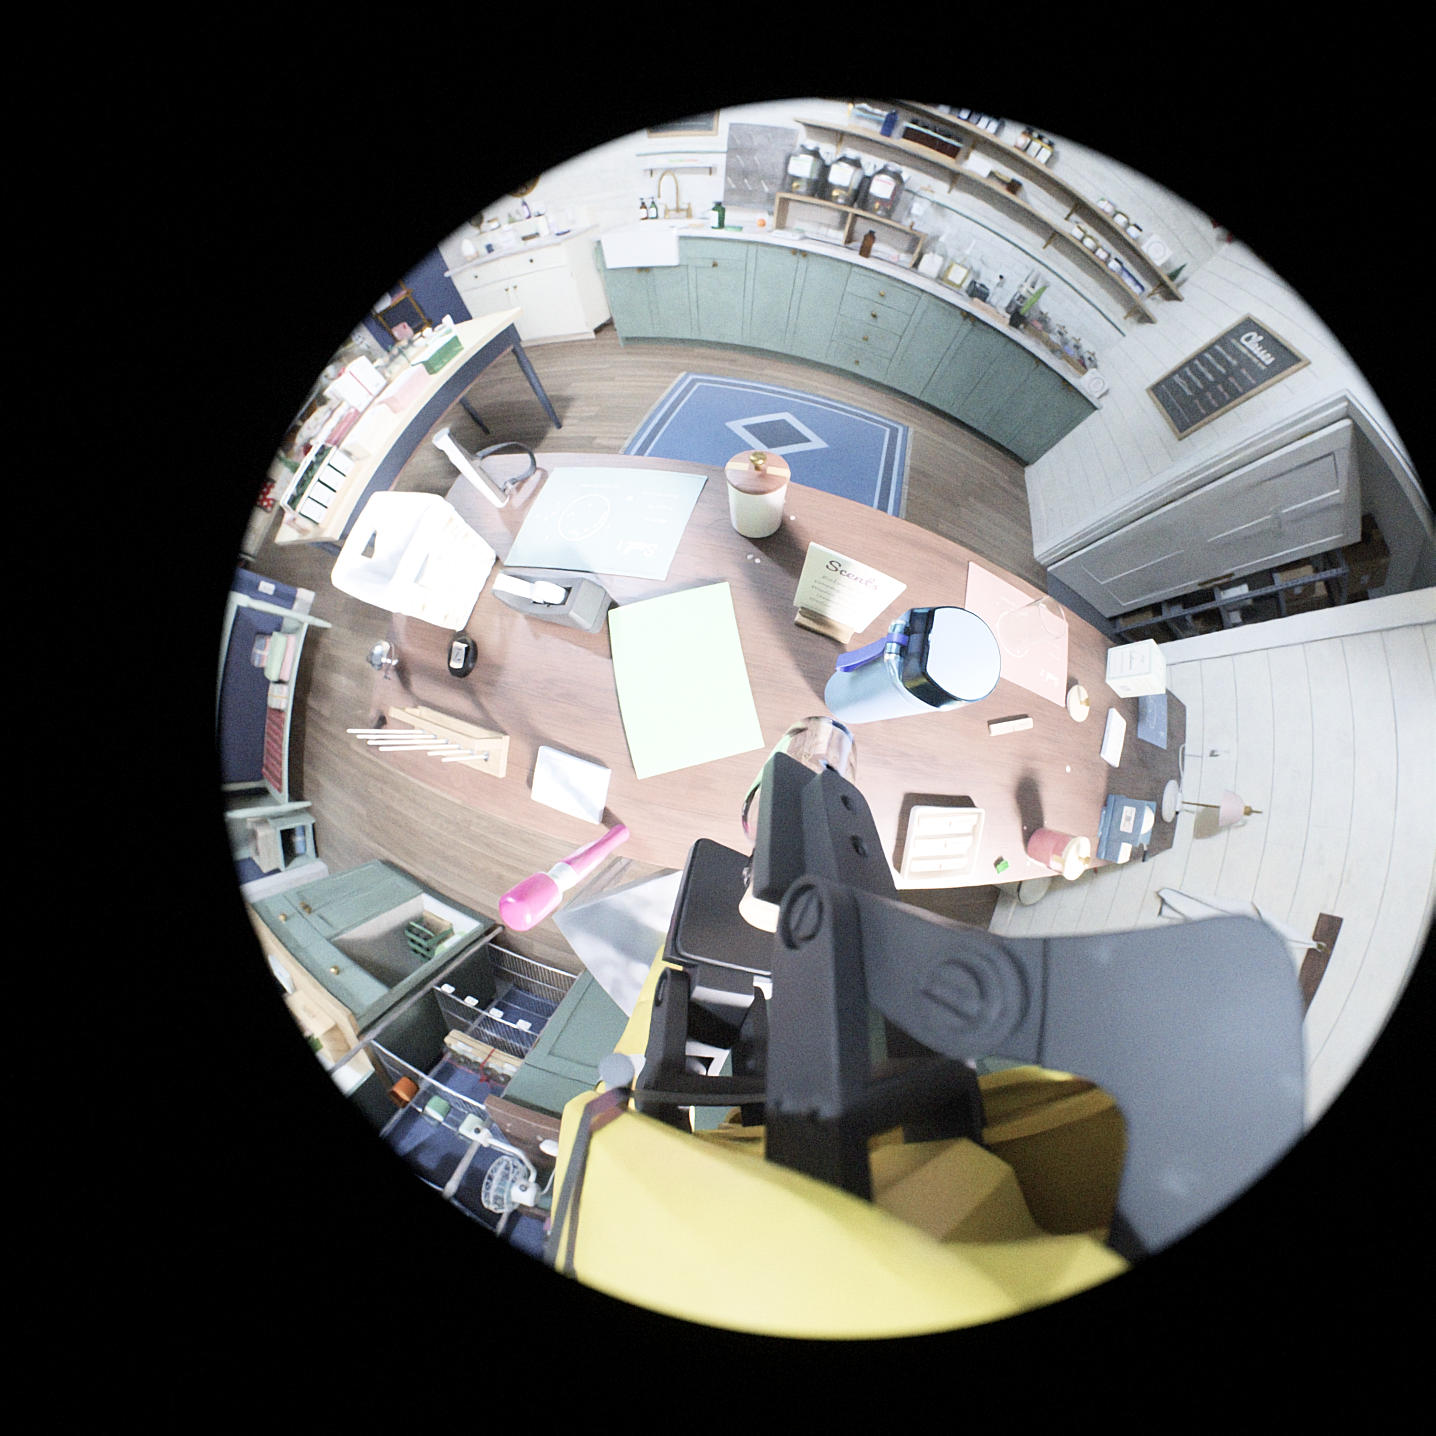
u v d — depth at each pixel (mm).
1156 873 782
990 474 1770
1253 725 530
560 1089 293
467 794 242
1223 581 1012
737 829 356
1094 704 567
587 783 295
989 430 1640
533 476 271
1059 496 1564
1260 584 1026
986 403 1420
